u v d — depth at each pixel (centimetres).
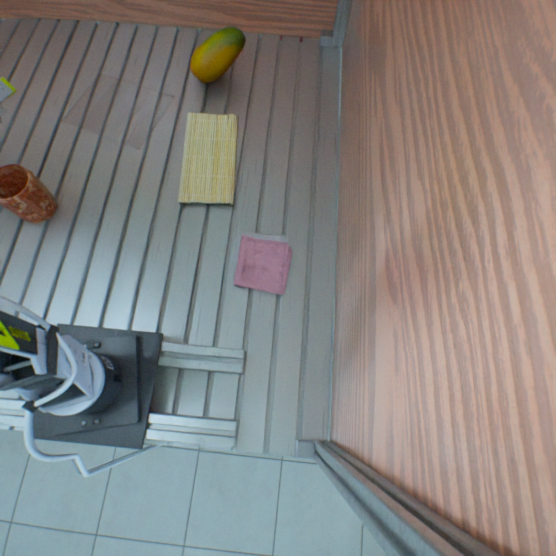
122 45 85.0
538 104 15.2
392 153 36.9
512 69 17.3
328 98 81.7
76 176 72.4
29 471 115.8
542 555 12.7
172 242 68.3
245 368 61.1
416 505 22.1
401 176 33.4
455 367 20.5
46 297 63.8
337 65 85.3
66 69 81.9
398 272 32.0
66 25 86.8
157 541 110.9
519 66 16.7
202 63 74.3
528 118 15.9
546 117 14.7
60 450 118.3
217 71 76.3
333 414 57.0
